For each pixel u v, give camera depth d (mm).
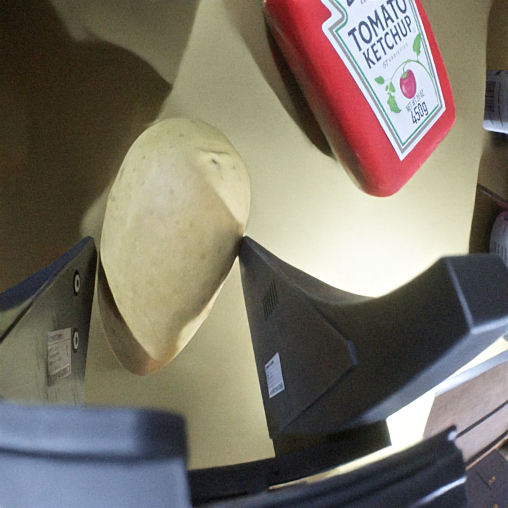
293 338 95
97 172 161
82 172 158
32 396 63
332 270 219
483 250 430
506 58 361
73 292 100
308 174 197
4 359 51
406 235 233
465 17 203
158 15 150
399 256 235
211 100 170
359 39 137
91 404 191
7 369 51
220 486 65
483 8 206
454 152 229
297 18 133
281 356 105
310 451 74
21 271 158
